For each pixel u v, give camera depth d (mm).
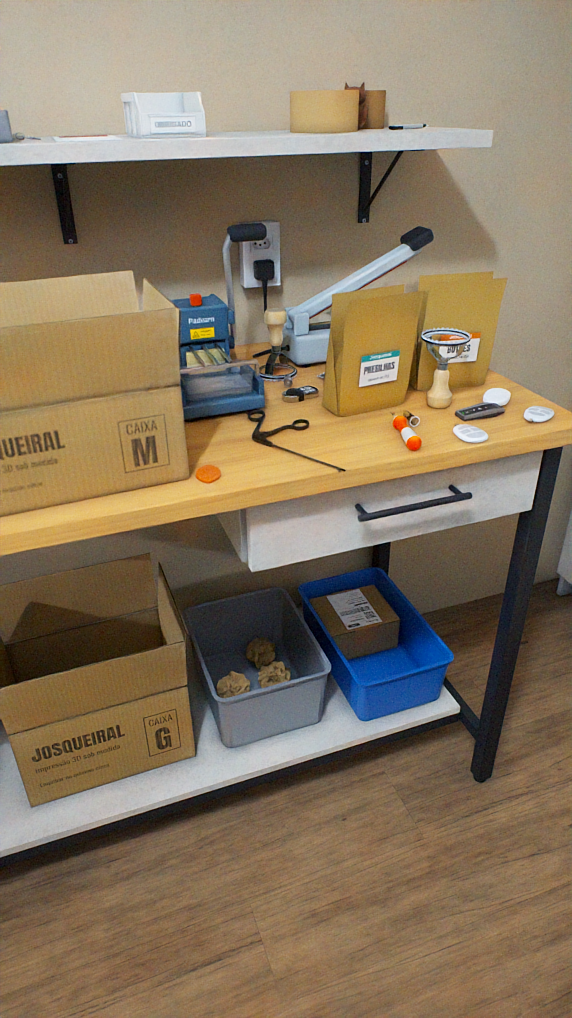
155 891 1335
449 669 1843
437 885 1338
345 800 1503
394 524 1064
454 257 1511
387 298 1007
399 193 1398
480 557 2013
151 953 1237
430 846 1408
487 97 1366
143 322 789
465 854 1392
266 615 1675
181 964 1221
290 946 1245
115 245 1259
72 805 1329
